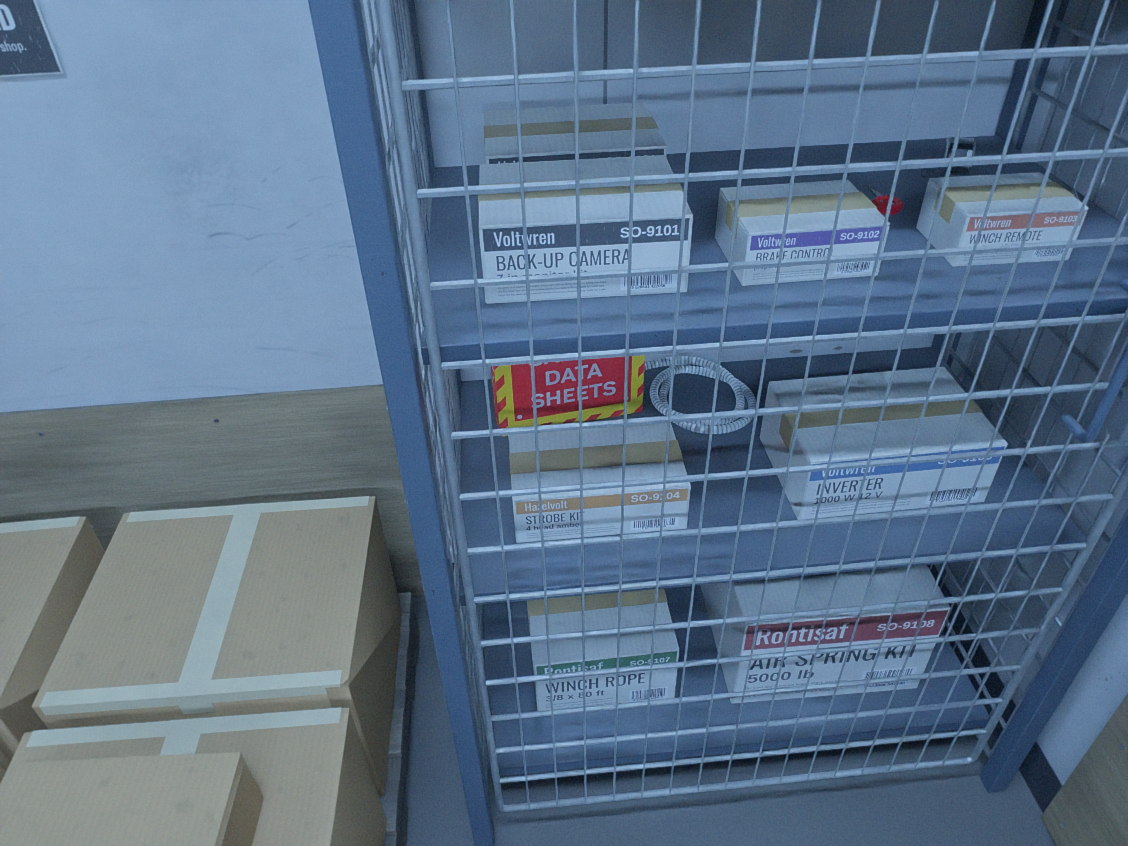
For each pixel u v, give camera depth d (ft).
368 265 2.500
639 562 3.955
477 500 4.315
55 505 5.474
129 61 3.896
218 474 5.438
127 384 5.002
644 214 3.031
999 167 2.536
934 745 5.338
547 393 4.608
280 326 4.853
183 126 4.103
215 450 5.313
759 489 4.329
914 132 4.473
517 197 3.174
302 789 3.585
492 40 3.989
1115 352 3.119
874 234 3.173
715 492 4.319
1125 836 4.214
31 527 4.881
